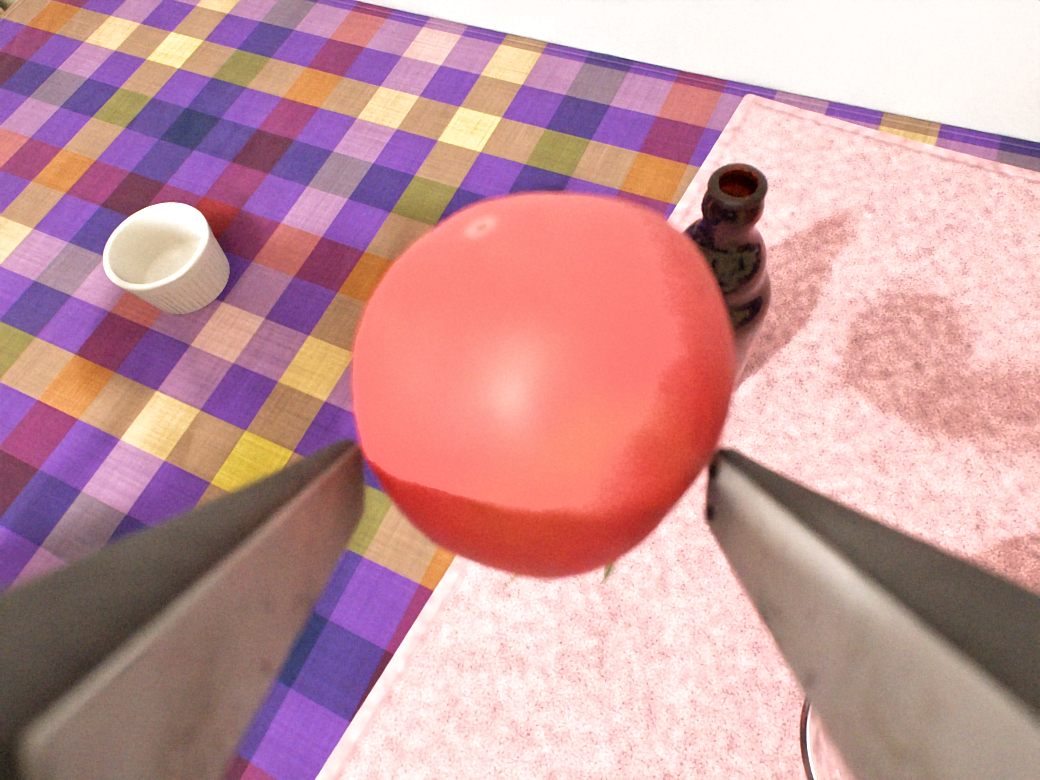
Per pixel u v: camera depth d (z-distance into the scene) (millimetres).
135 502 506
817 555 71
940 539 425
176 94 706
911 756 54
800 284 517
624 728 399
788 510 83
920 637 53
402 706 419
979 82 532
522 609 436
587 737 400
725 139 589
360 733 415
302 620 84
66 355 573
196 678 56
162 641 51
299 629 83
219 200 633
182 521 71
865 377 478
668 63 636
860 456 454
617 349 81
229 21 750
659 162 591
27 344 583
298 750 418
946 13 500
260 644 70
